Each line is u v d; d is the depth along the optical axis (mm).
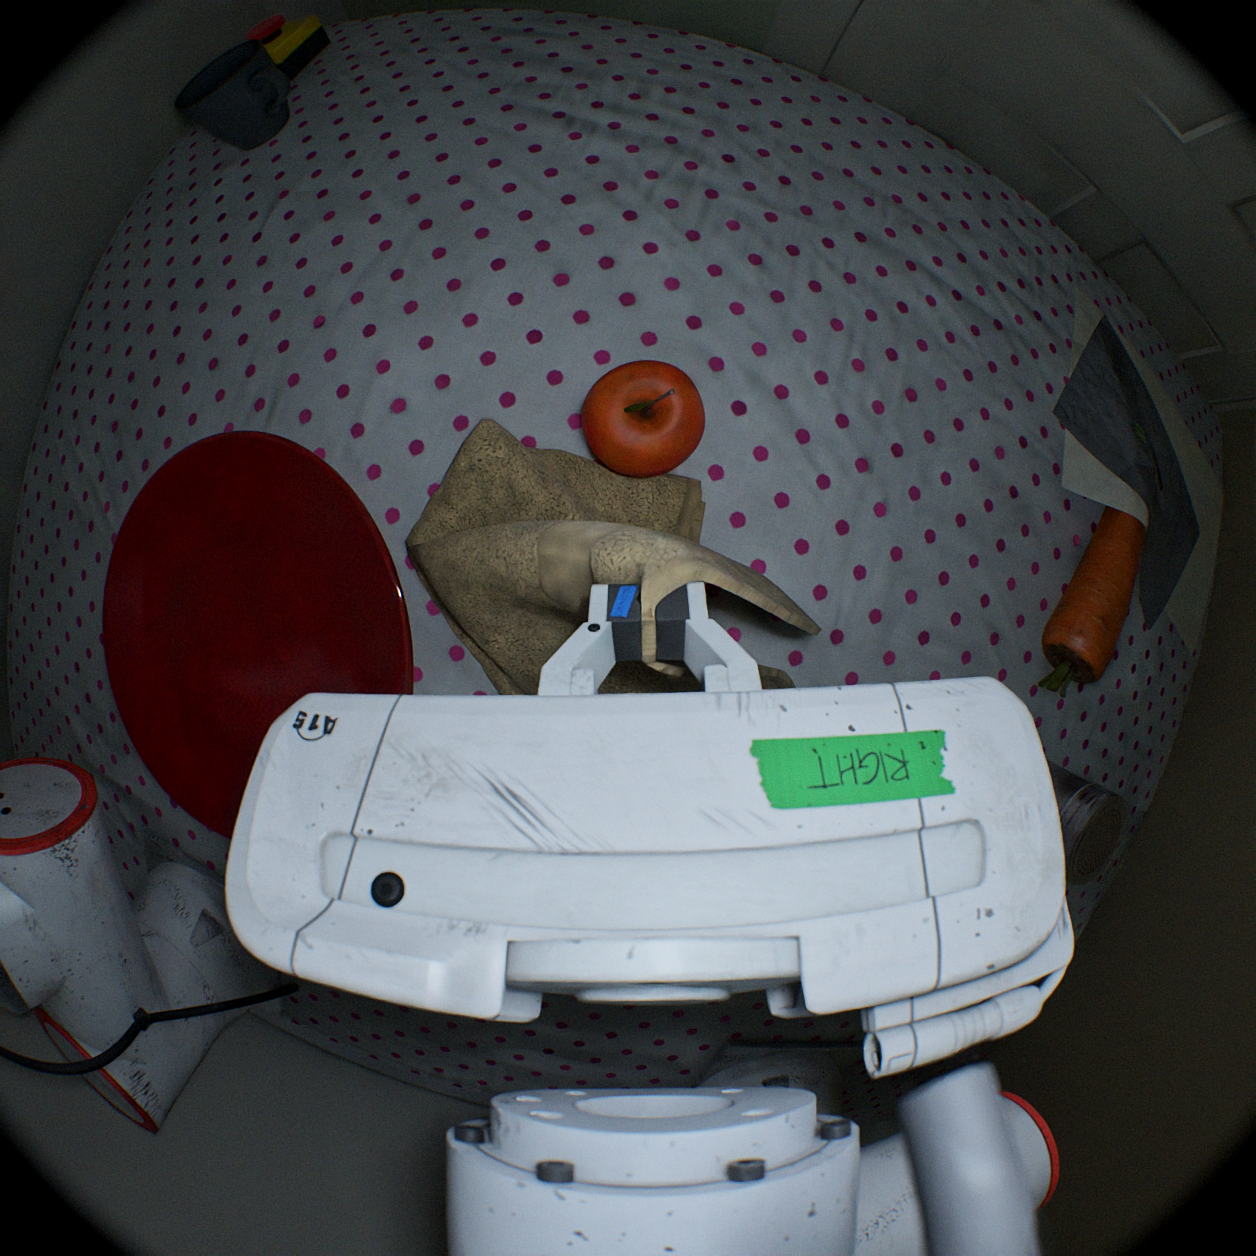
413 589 292
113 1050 99
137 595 262
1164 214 224
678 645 157
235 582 275
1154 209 232
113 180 238
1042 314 286
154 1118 110
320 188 245
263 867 88
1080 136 223
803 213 270
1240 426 391
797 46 314
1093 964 475
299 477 256
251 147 221
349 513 258
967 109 304
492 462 244
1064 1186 201
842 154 262
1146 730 347
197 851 307
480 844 99
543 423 284
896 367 289
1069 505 309
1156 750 353
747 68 245
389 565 260
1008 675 323
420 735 116
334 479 252
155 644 273
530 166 256
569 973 72
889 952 78
